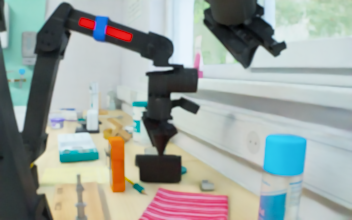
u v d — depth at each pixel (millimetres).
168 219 534
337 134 459
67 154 883
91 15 612
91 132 1327
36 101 618
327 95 422
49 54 612
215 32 385
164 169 732
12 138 256
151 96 674
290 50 645
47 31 591
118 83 2273
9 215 247
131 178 778
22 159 273
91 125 1338
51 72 616
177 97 1157
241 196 667
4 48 1839
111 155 657
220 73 1001
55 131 1366
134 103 1113
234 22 333
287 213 402
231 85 689
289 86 506
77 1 2070
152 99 665
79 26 610
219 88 744
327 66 546
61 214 503
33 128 625
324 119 487
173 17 1485
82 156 902
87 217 472
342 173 403
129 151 1053
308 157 473
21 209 250
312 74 612
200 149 975
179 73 653
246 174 724
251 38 335
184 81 654
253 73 823
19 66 1954
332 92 413
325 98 426
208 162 922
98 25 615
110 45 2210
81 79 2164
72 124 1569
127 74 2048
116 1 2178
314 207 506
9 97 269
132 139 1248
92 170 828
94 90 1555
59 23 588
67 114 1671
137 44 634
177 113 1048
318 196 498
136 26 1772
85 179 753
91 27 616
